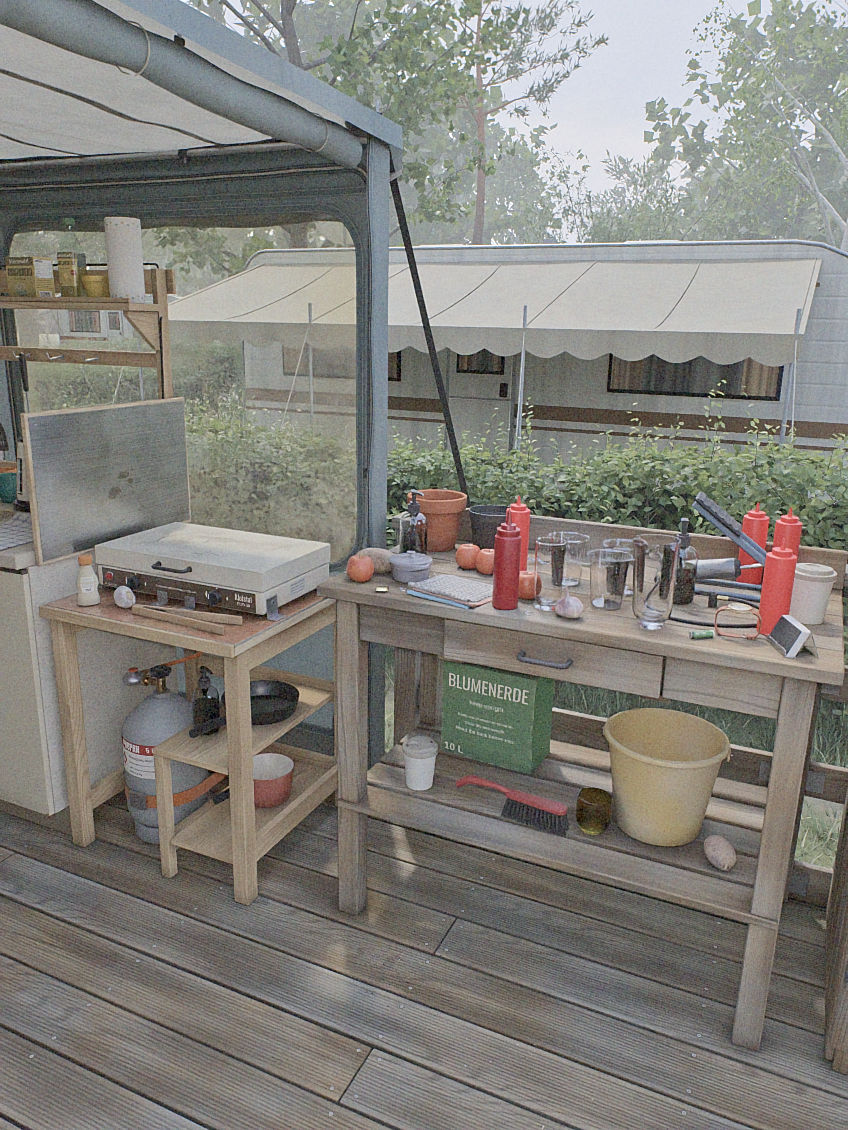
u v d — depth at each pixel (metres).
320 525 5.445
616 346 5.169
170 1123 1.580
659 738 2.063
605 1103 1.639
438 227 40.329
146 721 2.337
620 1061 1.735
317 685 2.551
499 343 5.466
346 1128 1.578
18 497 2.636
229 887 2.240
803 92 33.606
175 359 22.151
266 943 2.043
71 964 1.963
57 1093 1.637
